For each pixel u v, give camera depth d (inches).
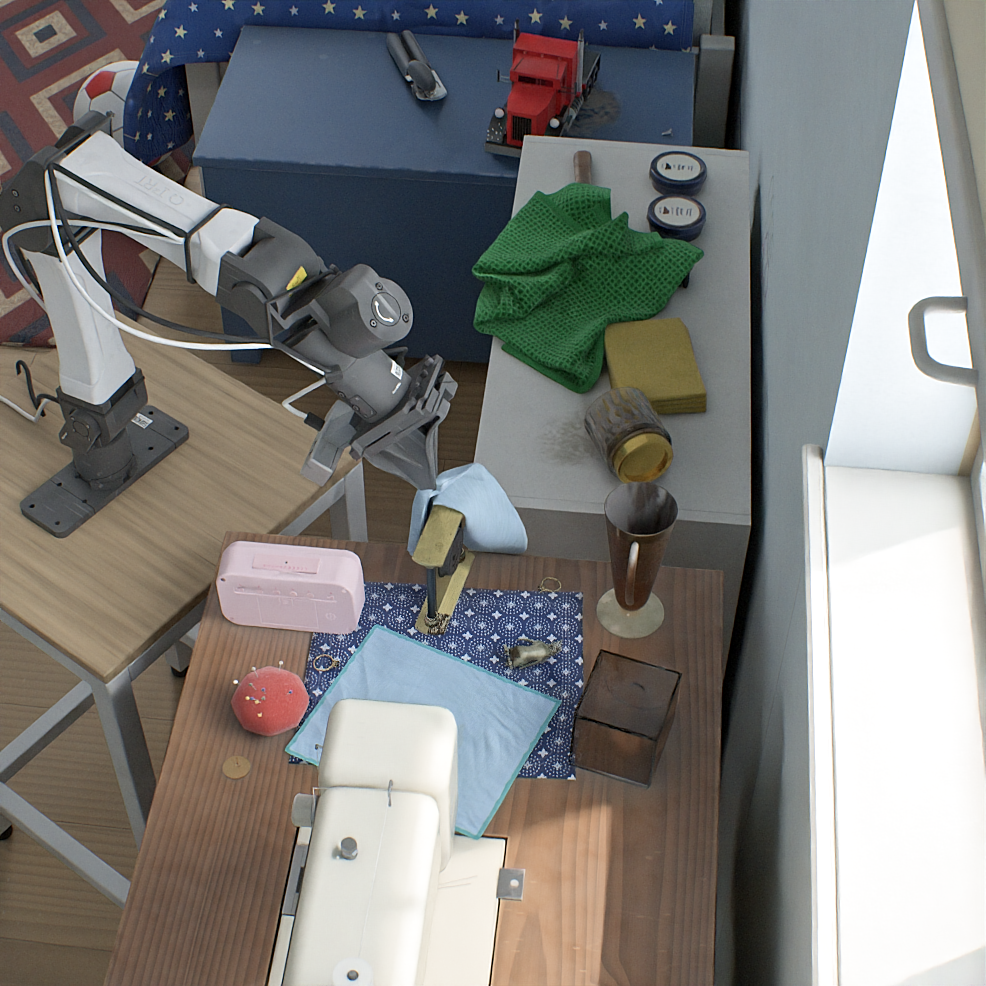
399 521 108.84
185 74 123.02
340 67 112.18
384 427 60.49
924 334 29.69
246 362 118.72
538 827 58.90
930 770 48.81
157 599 68.89
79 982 86.42
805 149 70.86
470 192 105.87
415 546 63.77
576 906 56.77
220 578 62.93
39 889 90.16
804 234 69.01
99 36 147.28
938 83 34.61
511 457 78.82
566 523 77.19
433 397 60.22
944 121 33.69
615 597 65.85
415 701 62.42
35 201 60.42
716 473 78.26
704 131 120.84
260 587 63.02
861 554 54.51
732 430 80.19
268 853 58.04
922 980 44.18
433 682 63.02
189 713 62.03
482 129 107.40
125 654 66.94
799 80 75.41
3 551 70.53
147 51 117.74
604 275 86.09
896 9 47.72
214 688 62.83
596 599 65.96
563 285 85.70
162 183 59.69
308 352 59.41
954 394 54.47
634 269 85.95
